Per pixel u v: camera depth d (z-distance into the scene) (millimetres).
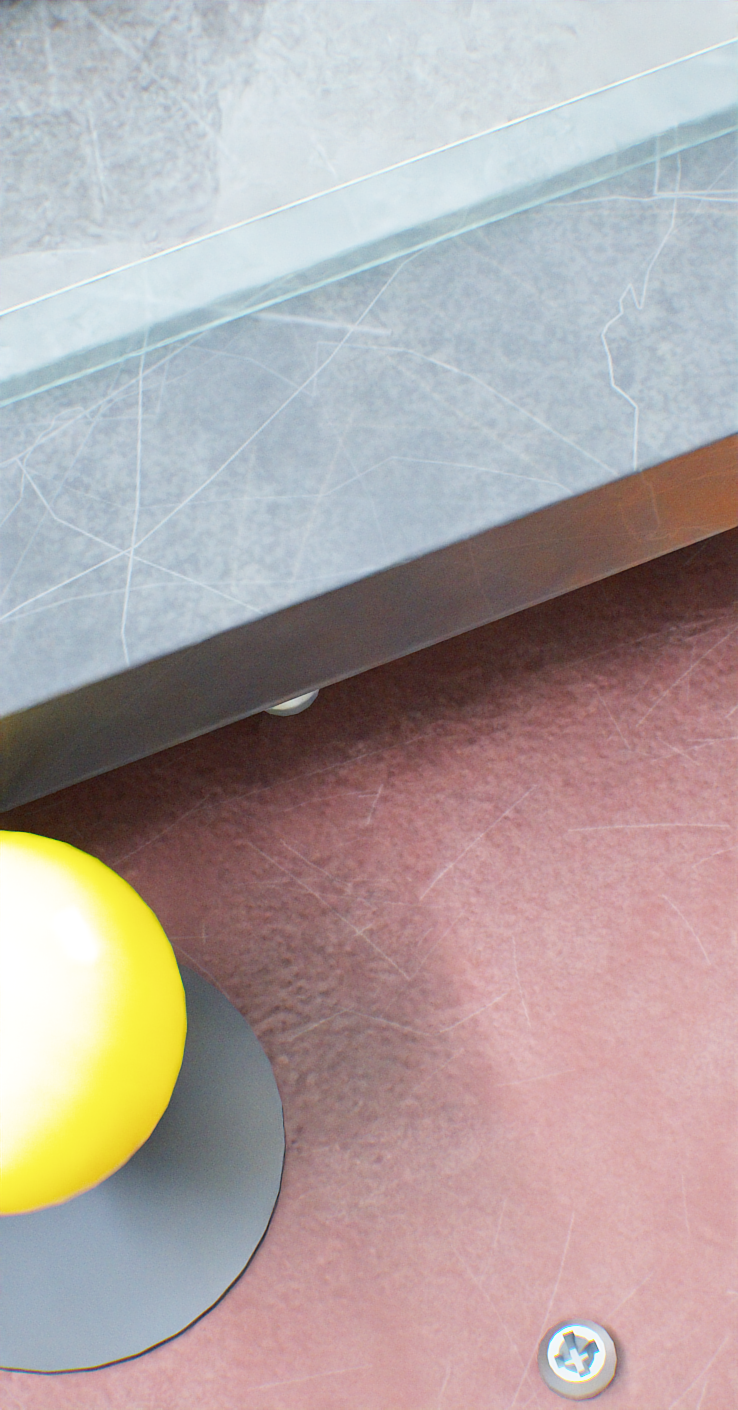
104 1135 276
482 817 336
